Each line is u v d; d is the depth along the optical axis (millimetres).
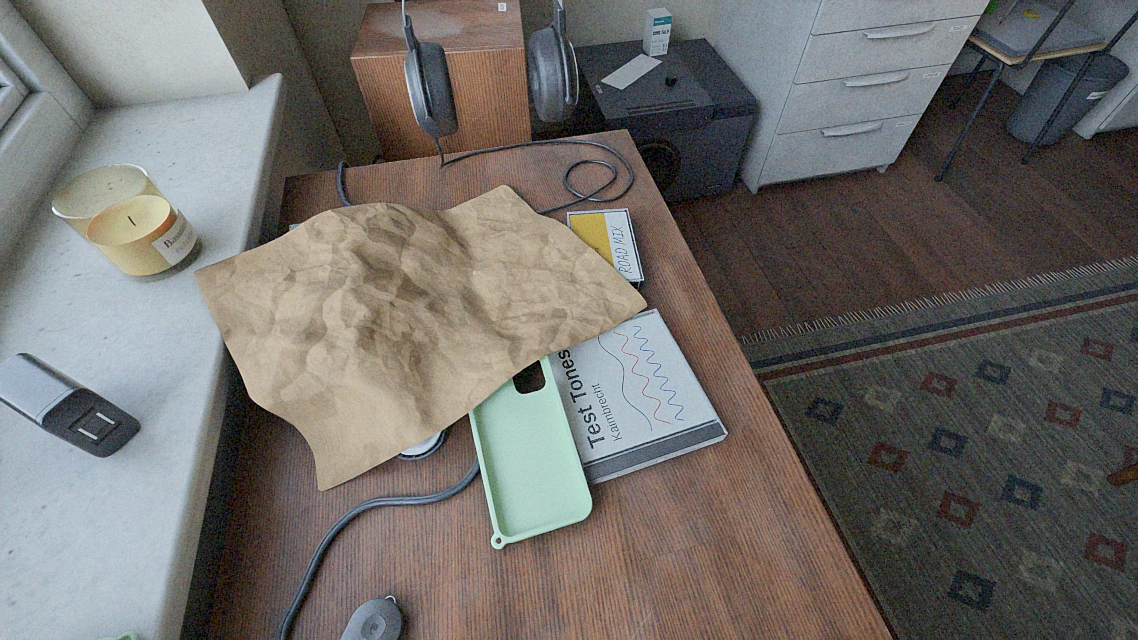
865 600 358
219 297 442
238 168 565
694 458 422
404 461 422
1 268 475
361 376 401
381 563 375
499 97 807
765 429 437
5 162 500
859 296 1634
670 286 535
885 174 2005
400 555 379
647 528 389
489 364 430
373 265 474
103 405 345
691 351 485
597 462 417
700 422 431
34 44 561
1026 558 1159
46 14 559
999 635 1070
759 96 1778
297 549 382
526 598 361
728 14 1875
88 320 438
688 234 1811
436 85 486
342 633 349
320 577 370
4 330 433
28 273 472
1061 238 1783
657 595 361
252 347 416
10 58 539
